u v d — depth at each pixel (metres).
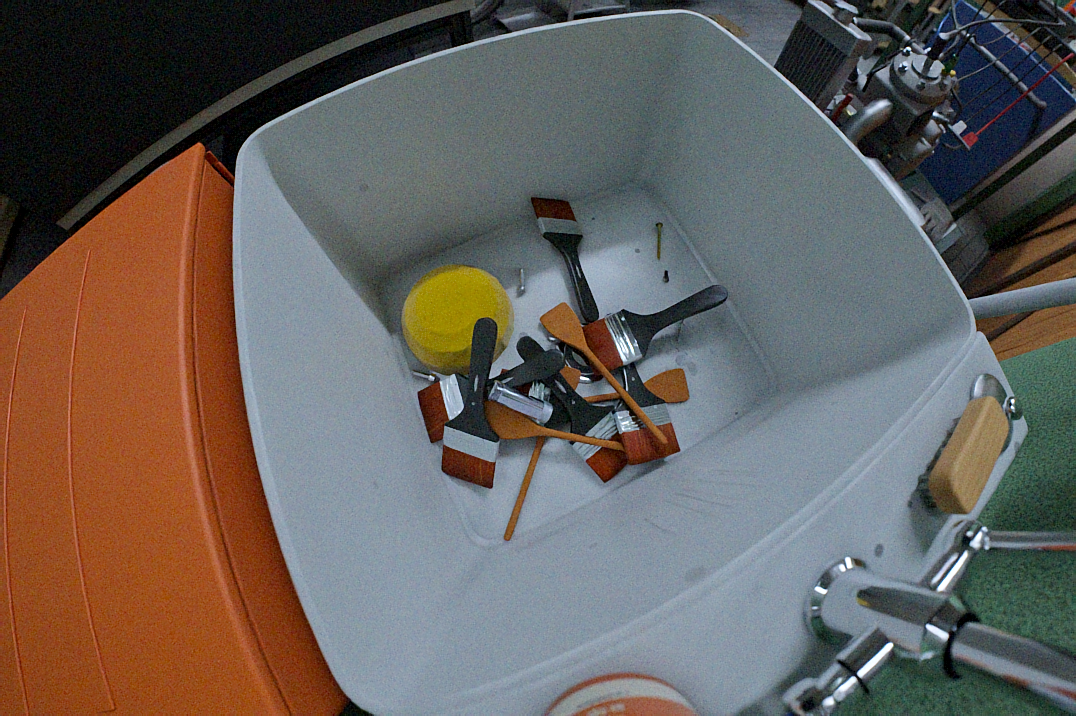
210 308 0.210
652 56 0.398
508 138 0.435
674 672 0.143
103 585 0.114
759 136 0.370
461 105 0.364
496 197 0.521
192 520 0.136
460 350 0.465
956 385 0.193
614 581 0.208
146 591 0.118
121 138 0.392
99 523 0.127
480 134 0.411
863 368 0.335
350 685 0.136
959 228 0.747
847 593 0.133
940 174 0.891
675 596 0.159
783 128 0.335
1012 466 0.172
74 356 0.163
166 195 0.212
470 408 0.439
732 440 0.395
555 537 0.366
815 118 0.293
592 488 0.461
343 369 0.329
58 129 0.298
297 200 0.350
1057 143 0.406
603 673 0.143
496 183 0.496
